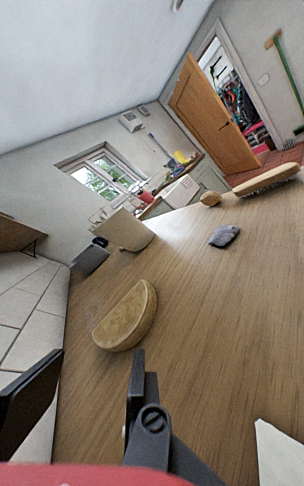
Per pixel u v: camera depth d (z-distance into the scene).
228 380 0.099
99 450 0.115
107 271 0.480
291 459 0.063
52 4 0.647
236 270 0.163
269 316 0.112
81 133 1.488
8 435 0.051
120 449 0.108
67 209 1.311
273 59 1.444
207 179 1.615
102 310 0.293
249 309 0.124
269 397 0.083
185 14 1.212
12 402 0.053
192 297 0.173
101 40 0.920
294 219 0.166
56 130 1.296
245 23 1.341
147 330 0.177
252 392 0.088
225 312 0.135
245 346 0.107
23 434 0.057
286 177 0.216
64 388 0.193
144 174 1.855
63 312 0.410
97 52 0.966
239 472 0.072
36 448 0.133
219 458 0.078
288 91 1.579
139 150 1.868
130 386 0.057
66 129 1.374
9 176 1.126
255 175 1.977
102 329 0.199
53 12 0.669
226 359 0.108
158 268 0.279
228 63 2.263
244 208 0.249
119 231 0.380
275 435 0.070
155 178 1.933
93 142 1.544
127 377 0.148
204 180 1.580
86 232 1.368
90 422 0.137
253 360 0.099
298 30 1.261
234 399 0.091
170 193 1.220
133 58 1.219
